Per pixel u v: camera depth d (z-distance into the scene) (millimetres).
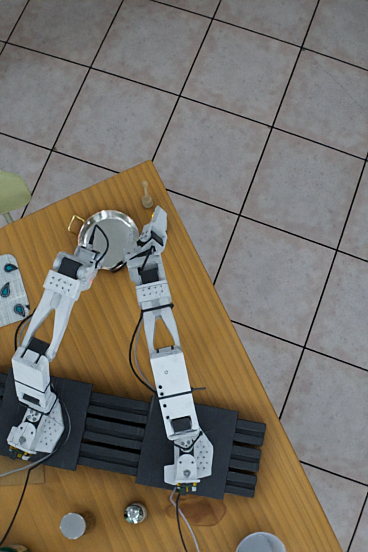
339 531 2105
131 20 2489
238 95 2417
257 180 2349
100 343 1490
